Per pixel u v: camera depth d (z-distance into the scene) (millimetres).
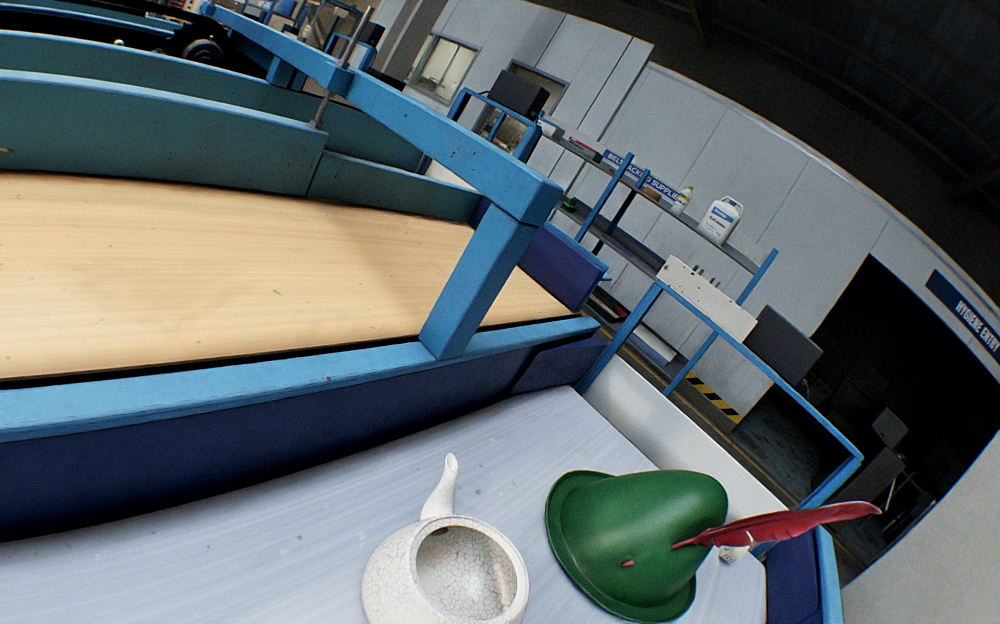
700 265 3856
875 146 5364
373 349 361
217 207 404
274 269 373
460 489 427
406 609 224
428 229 697
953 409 4013
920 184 4890
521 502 452
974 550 219
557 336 610
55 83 220
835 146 5848
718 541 375
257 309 314
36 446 137
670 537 381
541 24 4668
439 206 748
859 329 5794
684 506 397
